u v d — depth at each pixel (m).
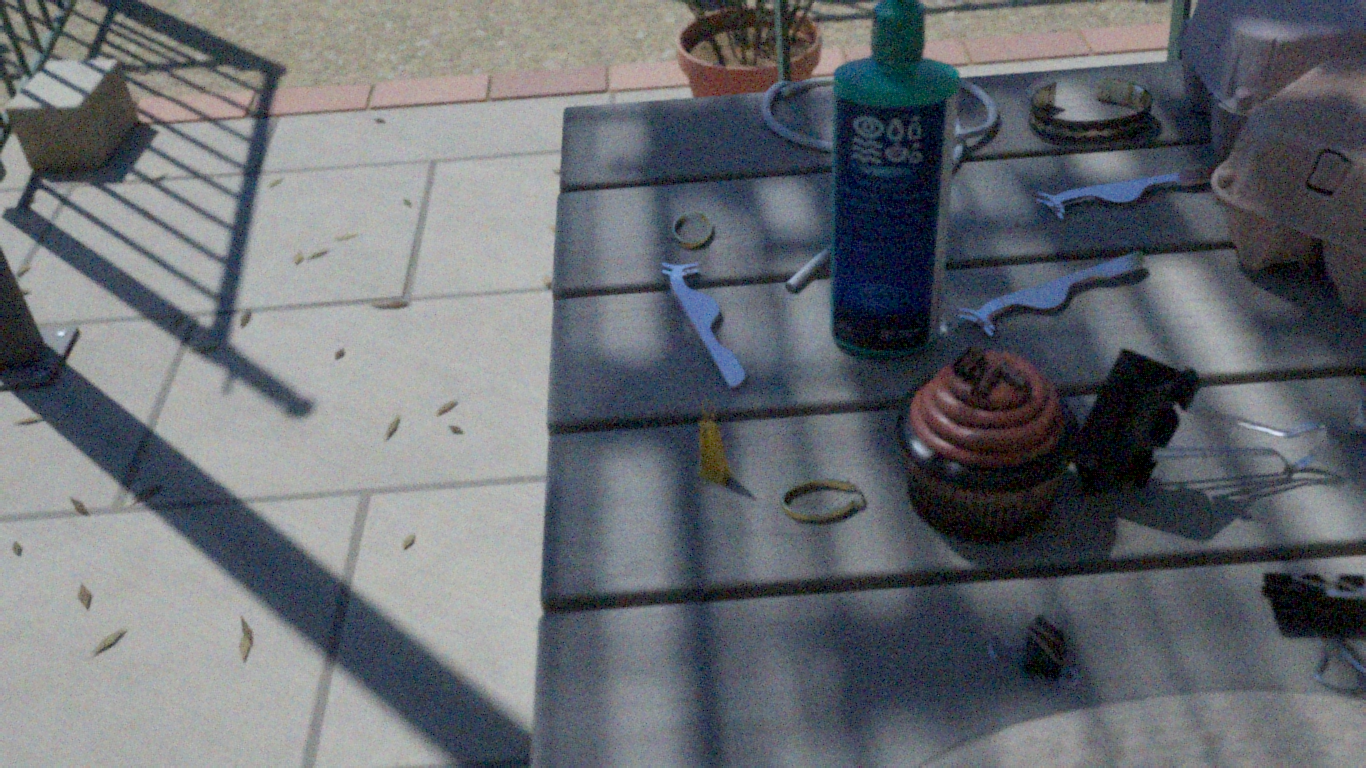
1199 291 0.603
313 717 1.370
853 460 0.529
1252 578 0.470
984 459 0.466
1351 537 0.483
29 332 1.855
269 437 1.720
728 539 0.499
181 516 1.614
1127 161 0.695
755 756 0.424
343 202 2.172
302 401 1.774
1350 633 0.449
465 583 1.500
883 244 0.539
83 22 2.813
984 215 0.663
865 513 0.506
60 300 1.996
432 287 1.967
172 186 2.246
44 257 2.093
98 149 2.290
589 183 0.712
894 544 0.492
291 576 1.525
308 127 2.387
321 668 1.418
